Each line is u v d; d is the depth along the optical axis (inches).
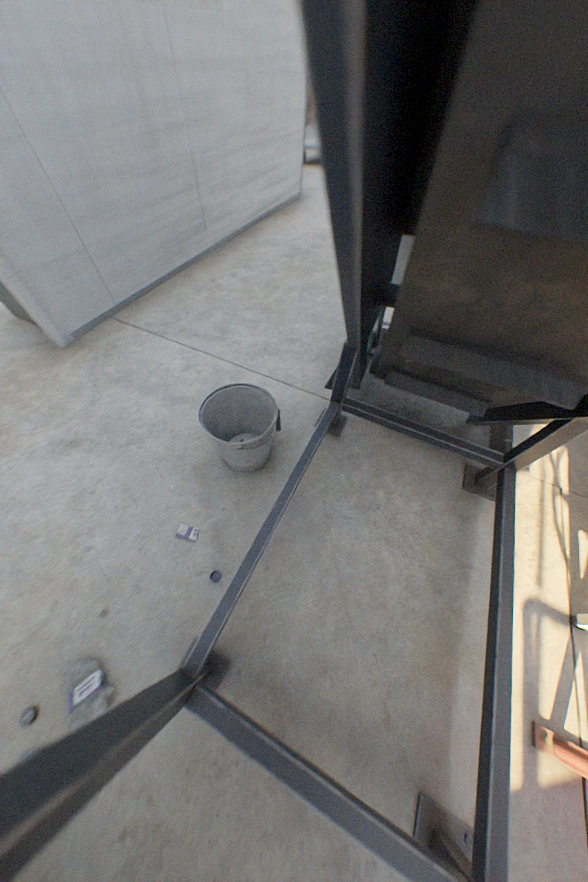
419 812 22.24
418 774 23.61
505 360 21.11
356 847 21.39
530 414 32.72
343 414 46.49
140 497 37.31
